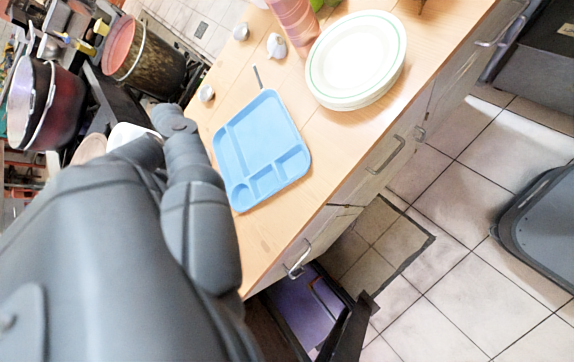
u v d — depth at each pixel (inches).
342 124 17.43
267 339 24.67
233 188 21.07
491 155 39.39
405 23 16.25
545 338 32.82
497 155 38.98
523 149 37.42
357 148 16.51
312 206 17.56
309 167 18.27
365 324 38.21
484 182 39.27
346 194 23.44
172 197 2.06
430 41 15.18
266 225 19.46
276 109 20.94
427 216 42.69
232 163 22.70
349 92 15.45
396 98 15.69
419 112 21.69
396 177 46.58
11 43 138.27
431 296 40.37
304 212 17.82
